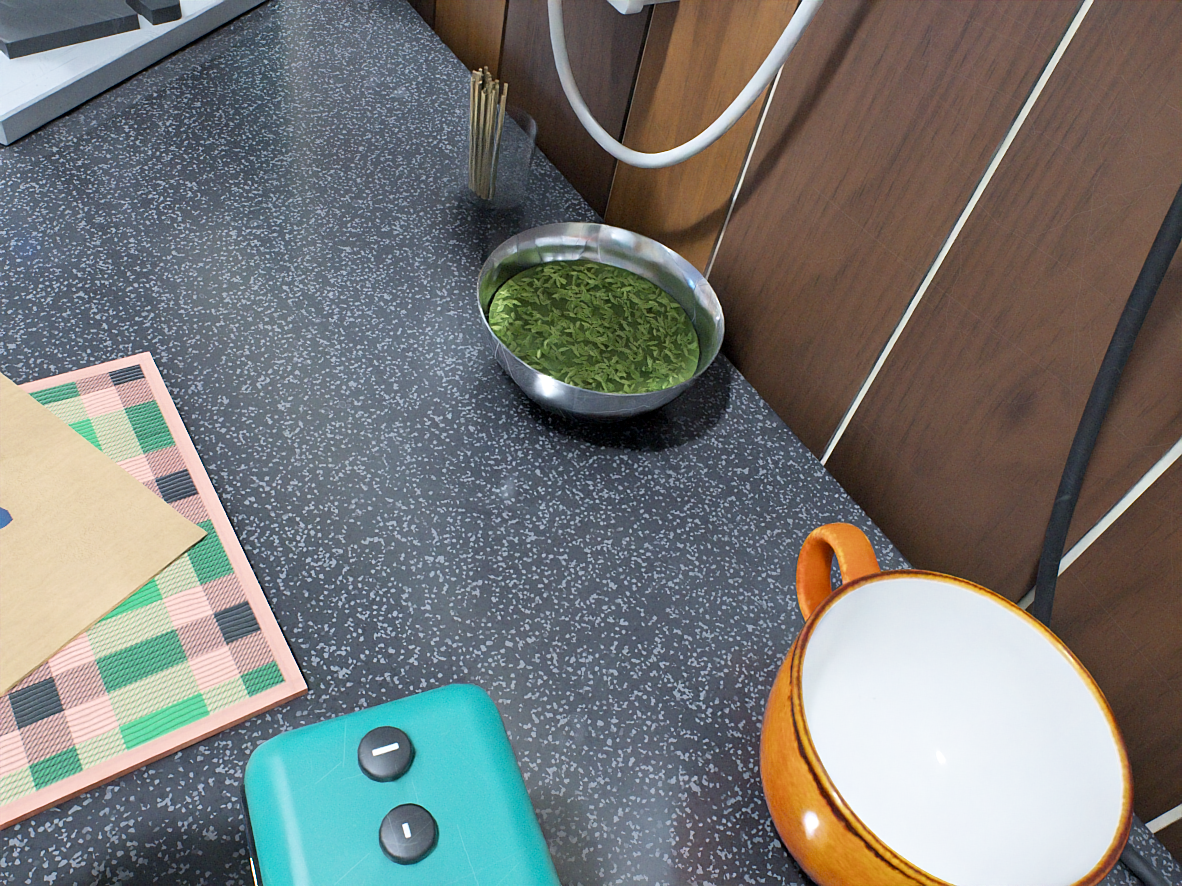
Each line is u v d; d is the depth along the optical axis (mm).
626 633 371
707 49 453
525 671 354
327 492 389
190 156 509
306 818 203
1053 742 318
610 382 419
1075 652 384
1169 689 354
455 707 224
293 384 421
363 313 457
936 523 424
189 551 356
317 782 208
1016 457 378
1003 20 328
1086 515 360
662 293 460
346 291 464
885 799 338
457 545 383
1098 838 282
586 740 341
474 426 424
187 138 518
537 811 322
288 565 364
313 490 388
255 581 353
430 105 579
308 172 518
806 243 438
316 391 421
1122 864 347
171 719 316
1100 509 355
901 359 412
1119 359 280
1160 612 347
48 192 472
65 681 318
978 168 353
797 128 421
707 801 335
